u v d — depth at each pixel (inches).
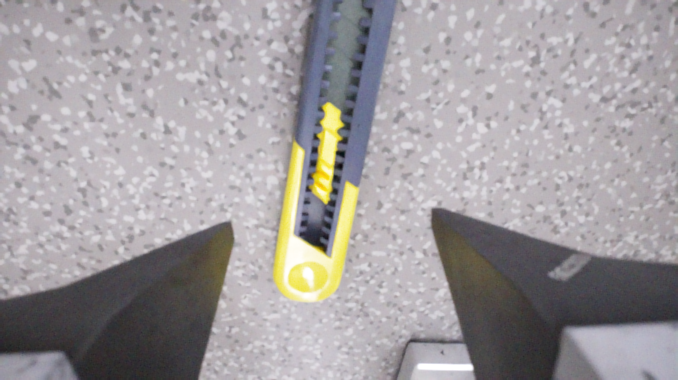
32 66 4.65
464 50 5.02
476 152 5.72
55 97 4.84
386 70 5.05
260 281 6.50
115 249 5.96
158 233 5.89
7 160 5.16
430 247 6.48
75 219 5.66
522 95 5.37
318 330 7.16
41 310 2.16
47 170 5.28
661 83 5.47
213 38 4.69
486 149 5.72
